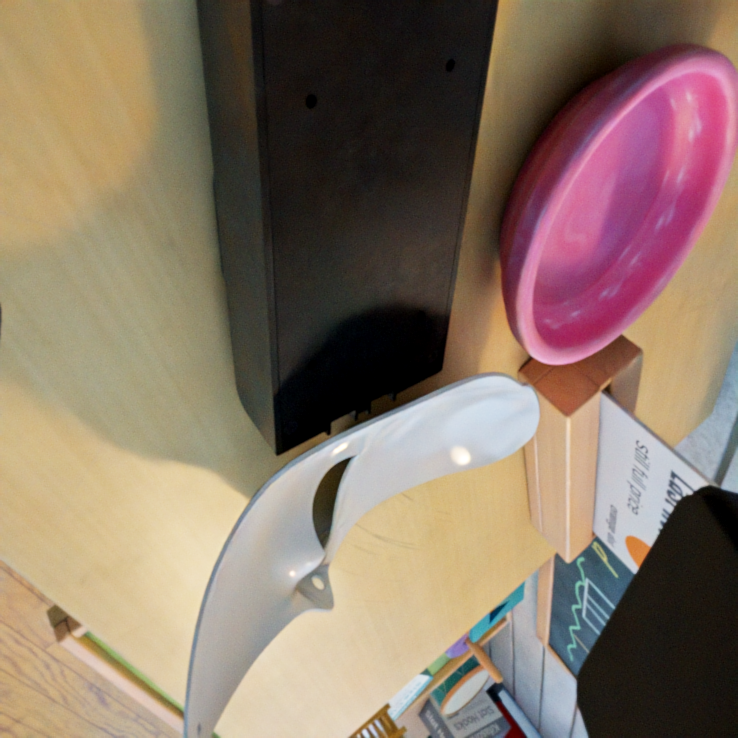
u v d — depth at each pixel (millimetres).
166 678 307
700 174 297
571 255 297
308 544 260
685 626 67
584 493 389
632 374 336
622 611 78
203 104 173
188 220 188
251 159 150
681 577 70
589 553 949
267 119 143
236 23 134
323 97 148
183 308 203
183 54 163
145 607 270
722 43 292
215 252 199
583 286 316
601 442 362
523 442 313
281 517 252
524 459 406
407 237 189
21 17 140
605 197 288
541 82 240
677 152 296
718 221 384
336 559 339
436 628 473
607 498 396
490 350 317
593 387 325
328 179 161
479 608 503
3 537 210
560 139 231
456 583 450
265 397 197
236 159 157
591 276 316
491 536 441
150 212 180
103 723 1729
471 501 394
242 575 239
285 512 253
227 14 136
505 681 1955
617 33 249
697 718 63
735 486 617
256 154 147
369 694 467
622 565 878
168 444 230
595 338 310
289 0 131
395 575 389
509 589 519
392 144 167
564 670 1330
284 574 261
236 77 142
